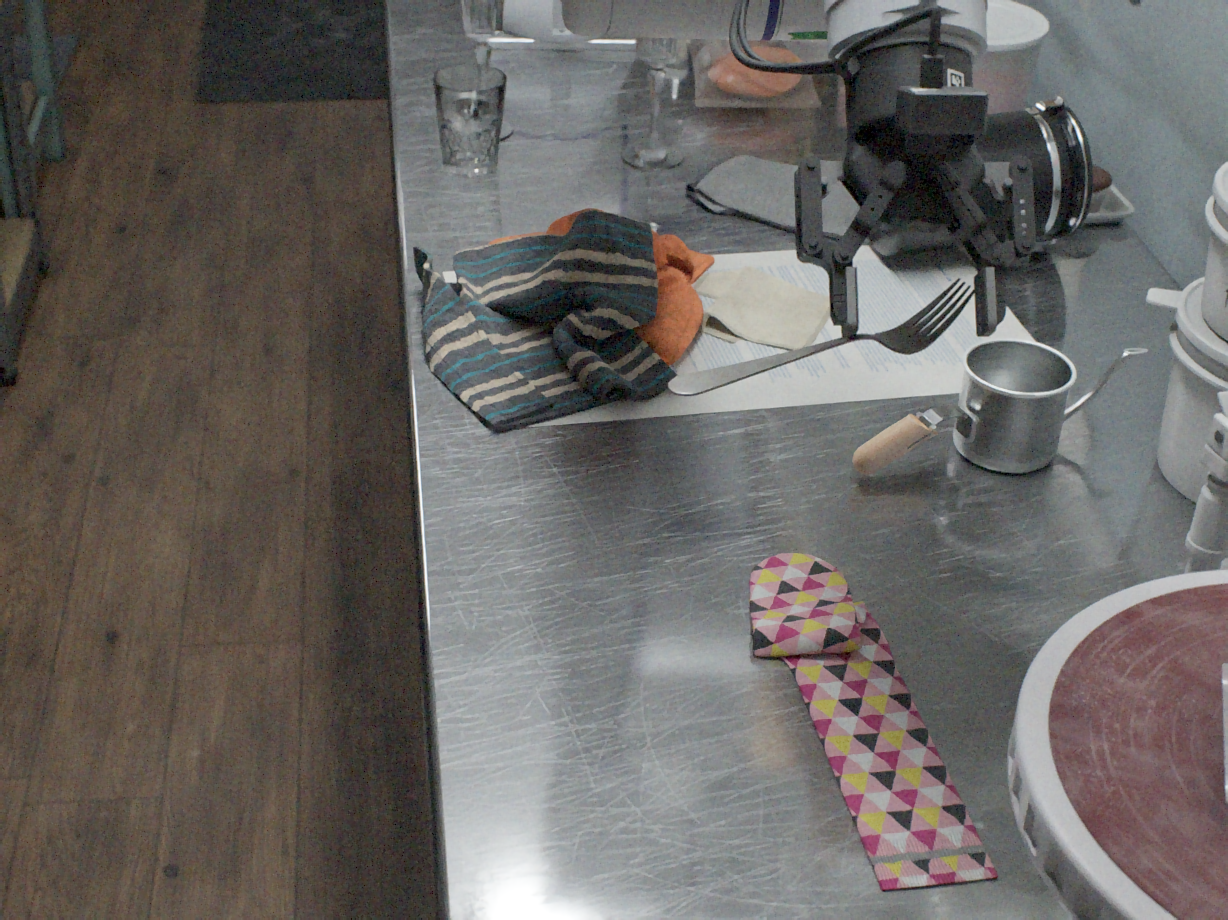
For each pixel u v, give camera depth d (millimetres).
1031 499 1437
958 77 1044
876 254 1791
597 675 1234
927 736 1192
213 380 3318
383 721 2555
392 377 3352
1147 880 859
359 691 2607
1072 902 880
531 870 1081
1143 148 2057
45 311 3511
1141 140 2062
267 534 2921
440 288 1604
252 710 2564
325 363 3385
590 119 2054
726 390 1559
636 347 1578
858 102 1054
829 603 1296
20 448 3104
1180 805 903
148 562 2846
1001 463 1458
